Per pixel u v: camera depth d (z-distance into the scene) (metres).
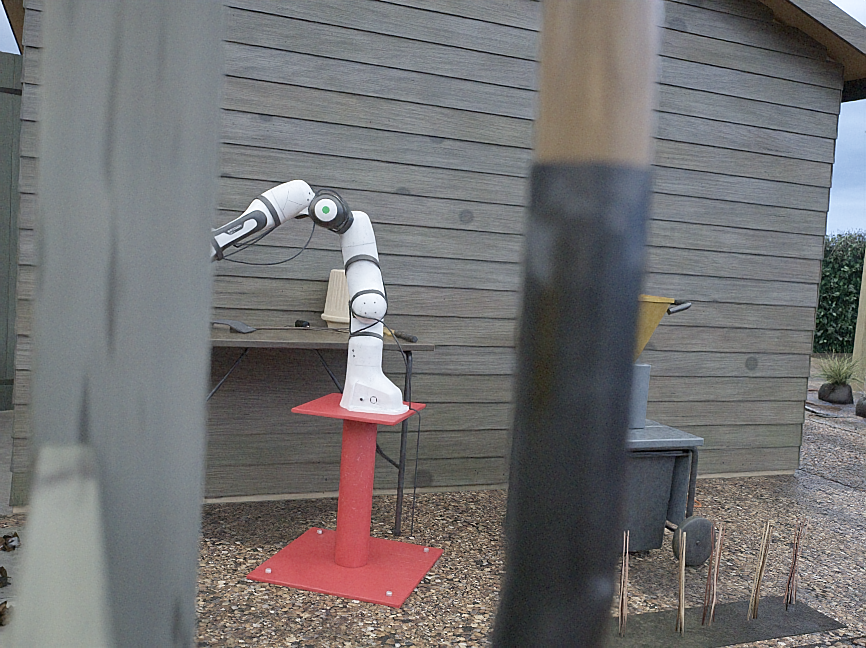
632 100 0.241
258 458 3.365
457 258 3.611
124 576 0.364
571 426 0.247
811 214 4.358
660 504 3.059
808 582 2.945
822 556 3.228
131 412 0.357
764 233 4.251
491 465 3.788
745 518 3.647
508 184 3.662
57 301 0.341
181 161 0.354
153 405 0.360
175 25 0.347
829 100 4.314
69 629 0.190
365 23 3.333
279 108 3.241
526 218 0.257
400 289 3.524
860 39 4.079
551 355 0.248
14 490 3.033
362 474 2.715
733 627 2.522
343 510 2.732
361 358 2.676
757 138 4.162
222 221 3.210
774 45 4.133
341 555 2.744
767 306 4.314
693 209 4.060
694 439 3.002
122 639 0.367
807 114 4.271
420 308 3.563
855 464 4.835
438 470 3.687
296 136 3.280
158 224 0.353
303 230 3.334
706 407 4.232
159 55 0.346
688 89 3.974
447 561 2.890
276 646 2.204
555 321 0.247
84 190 0.340
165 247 0.355
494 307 3.701
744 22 4.054
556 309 0.247
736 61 4.057
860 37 4.078
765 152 4.186
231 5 3.128
